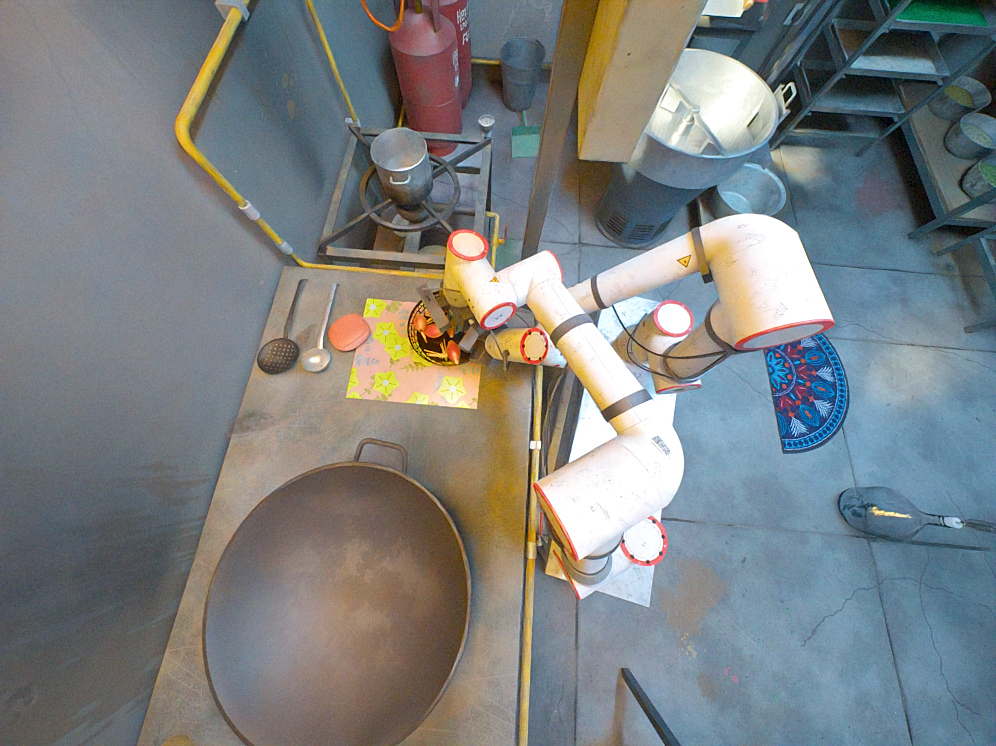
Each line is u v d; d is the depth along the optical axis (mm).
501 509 813
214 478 839
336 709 670
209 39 722
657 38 259
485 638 735
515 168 1925
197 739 677
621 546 713
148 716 687
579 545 390
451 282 636
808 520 1390
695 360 686
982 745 1177
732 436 1489
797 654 1250
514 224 1810
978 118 1741
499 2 1775
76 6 502
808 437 1485
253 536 730
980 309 1693
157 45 619
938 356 1614
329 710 668
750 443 1481
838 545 1362
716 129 1357
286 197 1020
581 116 365
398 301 974
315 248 1201
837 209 1868
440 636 705
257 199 902
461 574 706
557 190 1882
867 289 1719
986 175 1647
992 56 1806
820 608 1296
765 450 1472
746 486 1427
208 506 828
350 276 998
